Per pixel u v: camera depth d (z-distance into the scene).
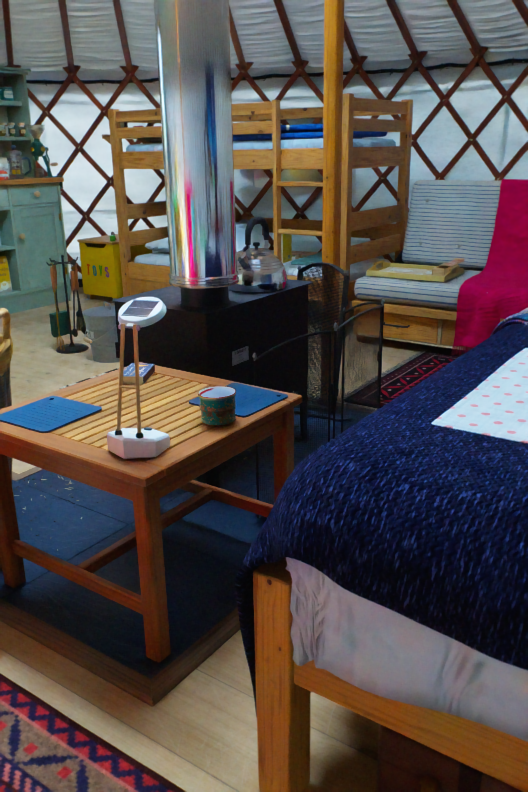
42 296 4.979
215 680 1.453
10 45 4.735
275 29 4.733
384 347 3.825
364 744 1.290
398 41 4.667
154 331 2.158
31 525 2.051
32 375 3.463
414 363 3.504
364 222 4.025
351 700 1.033
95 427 1.580
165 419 1.610
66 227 5.509
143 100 5.300
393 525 0.879
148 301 1.412
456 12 4.186
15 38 4.731
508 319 1.719
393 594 0.864
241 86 5.243
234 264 2.056
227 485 2.271
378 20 4.473
